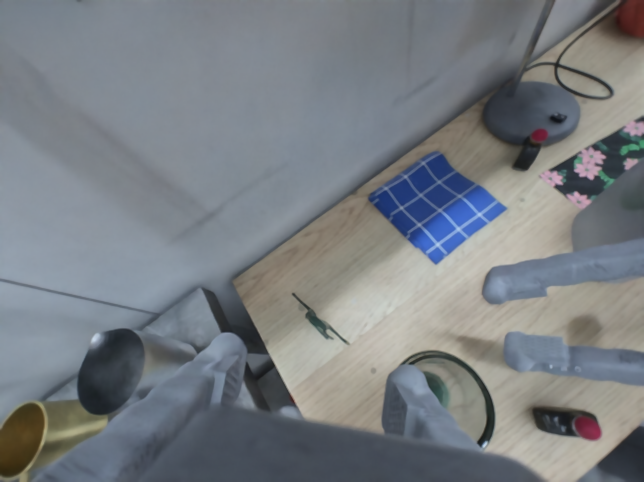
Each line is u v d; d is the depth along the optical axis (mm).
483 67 454
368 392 359
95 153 224
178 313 418
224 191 332
